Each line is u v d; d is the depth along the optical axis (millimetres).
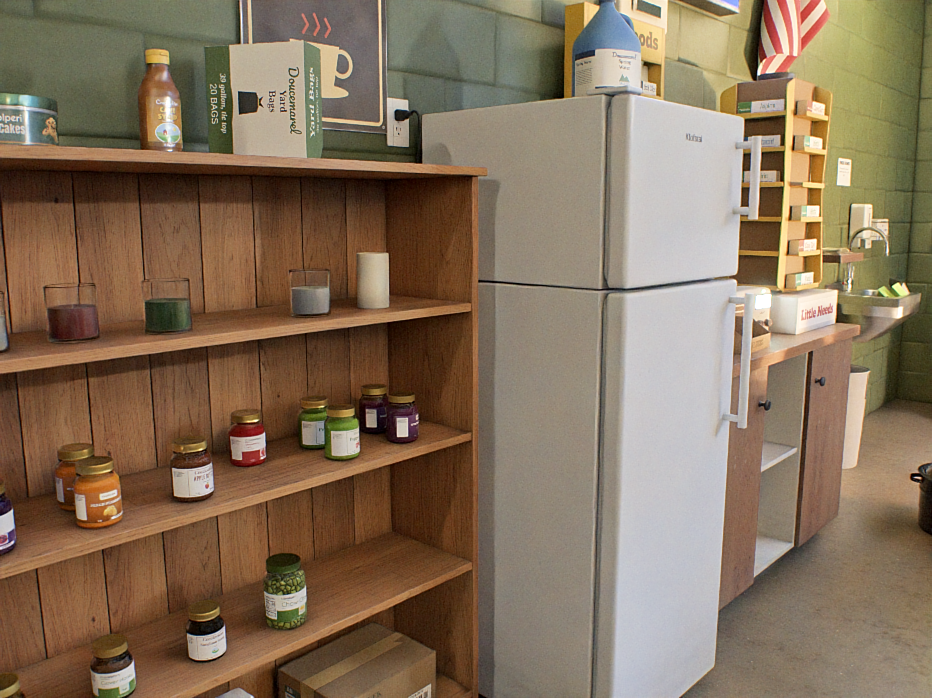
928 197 5320
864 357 4982
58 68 1414
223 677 1459
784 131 2847
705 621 2143
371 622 2070
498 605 2031
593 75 1913
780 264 2871
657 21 2697
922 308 5431
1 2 1333
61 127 1430
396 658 1901
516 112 1801
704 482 2039
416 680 1895
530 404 1879
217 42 1636
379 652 1926
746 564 2564
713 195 1903
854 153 4453
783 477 2901
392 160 2009
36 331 1412
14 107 1144
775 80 2844
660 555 1910
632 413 1741
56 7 1399
